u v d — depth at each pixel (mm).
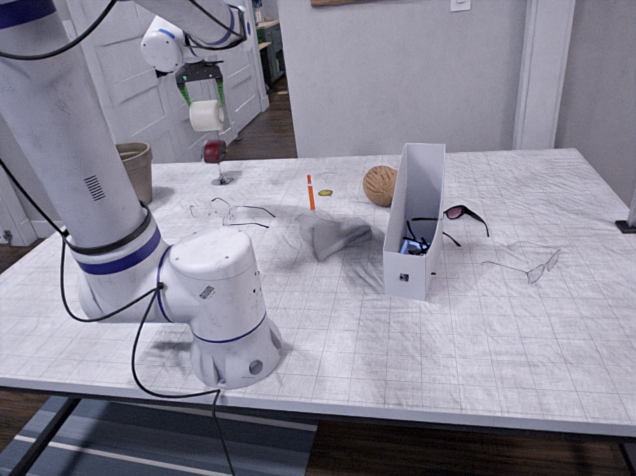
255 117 5684
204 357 913
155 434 1756
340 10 1950
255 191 1765
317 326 1053
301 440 1666
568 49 1850
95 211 747
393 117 2137
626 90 1882
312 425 1716
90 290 862
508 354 917
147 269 841
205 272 799
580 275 1108
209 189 1833
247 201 1693
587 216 1341
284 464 1590
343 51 2032
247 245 849
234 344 886
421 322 1027
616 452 1496
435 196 1222
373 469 1542
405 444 1610
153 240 842
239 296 847
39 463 1696
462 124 2089
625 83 1870
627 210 1345
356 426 1696
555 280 1102
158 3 728
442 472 1506
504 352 923
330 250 1296
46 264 1445
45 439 1536
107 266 797
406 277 1178
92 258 787
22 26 582
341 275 1218
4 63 594
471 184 1612
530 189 1530
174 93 3809
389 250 1141
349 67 2062
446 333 988
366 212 1514
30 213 3294
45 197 3187
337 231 1395
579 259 1164
